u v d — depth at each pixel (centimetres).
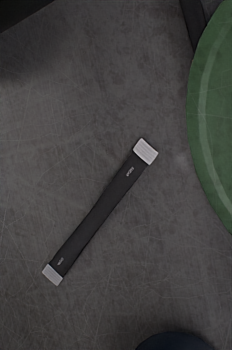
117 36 52.1
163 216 54.3
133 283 56.7
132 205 55.0
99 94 53.7
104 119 54.1
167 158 53.1
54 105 55.2
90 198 56.1
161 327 56.8
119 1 51.4
